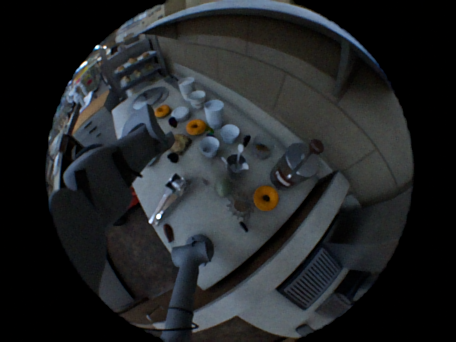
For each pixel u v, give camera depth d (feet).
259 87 1.608
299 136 1.651
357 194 1.254
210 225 1.487
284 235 1.366
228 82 2.008
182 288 0.569
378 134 0.674
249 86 1.733
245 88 1.826
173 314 0.347
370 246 0.574
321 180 1.771
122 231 3.846
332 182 1.300
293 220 1.549
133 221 4.060
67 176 0.165
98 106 3.335
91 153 0.232
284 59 1.018
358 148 0.978
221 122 1.914
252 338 1.975
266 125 1.977
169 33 1.617
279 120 1.764
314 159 1.188
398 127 0.379
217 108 1.739
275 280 0.897
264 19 0.700
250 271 1.132
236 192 1.659
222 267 1.281
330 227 1.433
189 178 1.725
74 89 2.514
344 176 1.324
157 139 0.663
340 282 1.075
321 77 0.867
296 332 0.656
